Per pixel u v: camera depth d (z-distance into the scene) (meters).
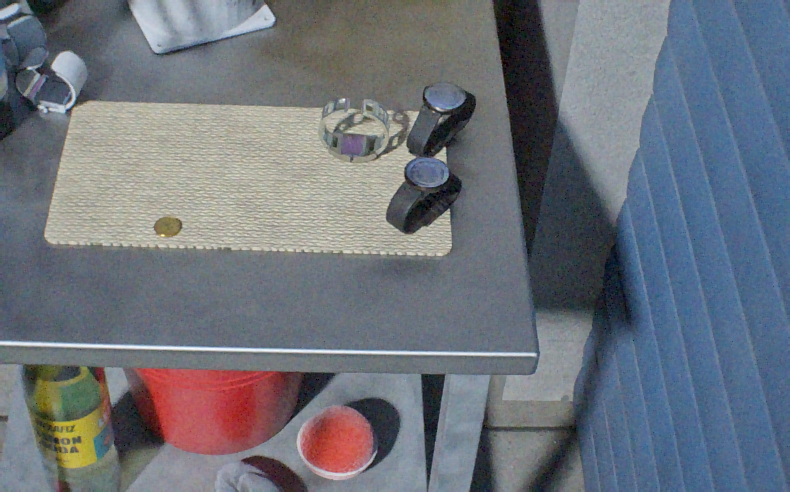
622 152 1.618
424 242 1.151
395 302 1.106
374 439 1.567
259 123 1.244
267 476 1.544
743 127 1.201
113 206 1.157
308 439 1.557
